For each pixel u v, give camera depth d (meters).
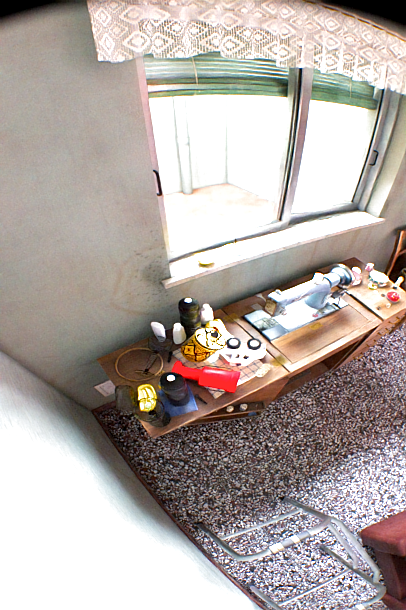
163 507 1.427
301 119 0.675
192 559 1.019
